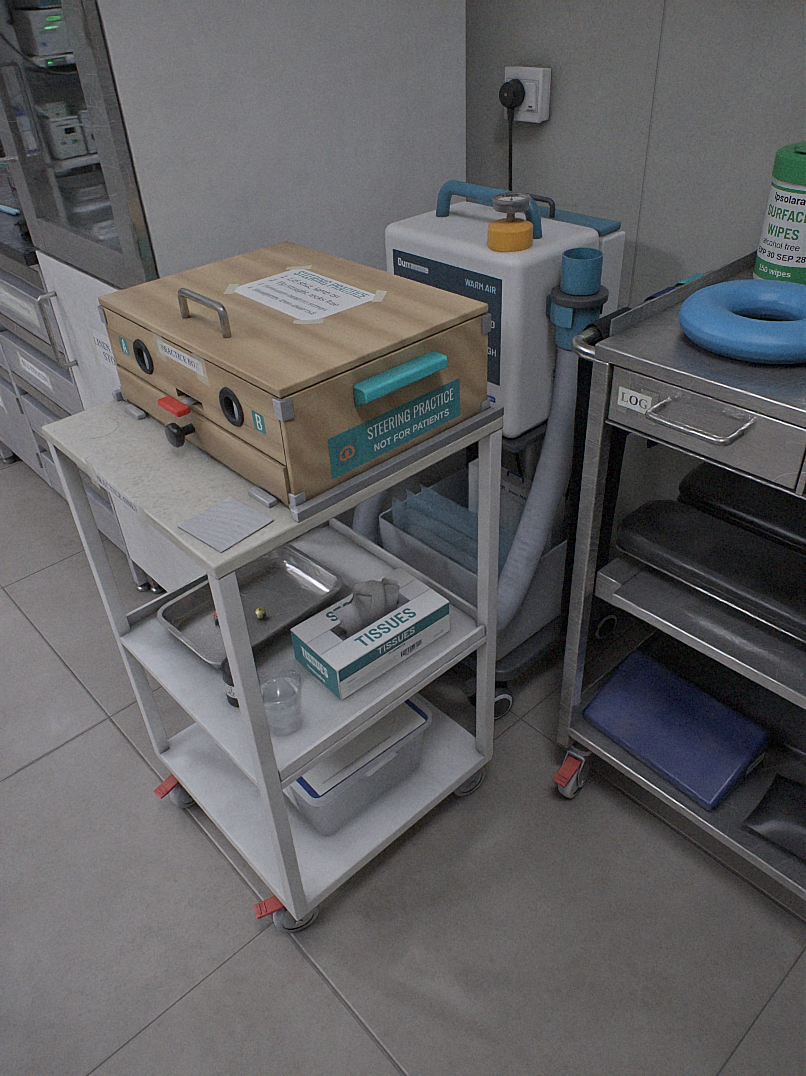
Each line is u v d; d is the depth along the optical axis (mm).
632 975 1221
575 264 1150
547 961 1245
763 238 1101
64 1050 1179
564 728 1402
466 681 1601
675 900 1311
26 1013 1224
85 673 1802
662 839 1400
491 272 1198
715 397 909
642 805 1456
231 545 833
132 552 1908
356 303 968
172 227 1205
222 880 1382
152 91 1107
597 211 1462
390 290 1000
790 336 895
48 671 1813
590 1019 1175
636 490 1675
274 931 1305
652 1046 1143
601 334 1097
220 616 860
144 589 2019
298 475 855
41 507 2363
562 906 1313
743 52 1172
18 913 1354
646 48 1273
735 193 1266
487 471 1067
